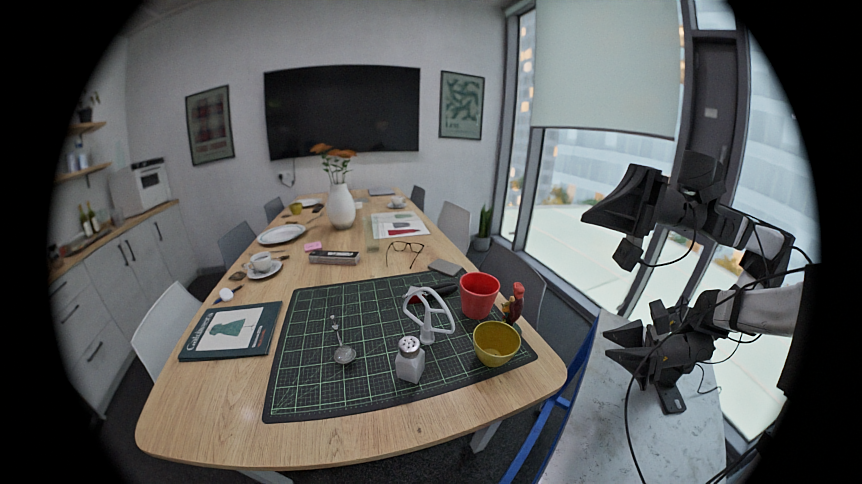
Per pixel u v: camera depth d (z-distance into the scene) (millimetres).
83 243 501
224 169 1621
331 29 1396
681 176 217
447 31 1688
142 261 1036
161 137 1188
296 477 624
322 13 1287
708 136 628
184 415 245
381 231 1130
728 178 556
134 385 643
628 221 267
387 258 882
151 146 1164
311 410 338
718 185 178
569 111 1419
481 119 2215
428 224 1249
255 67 1326
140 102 902
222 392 323
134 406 537
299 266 801
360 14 1398
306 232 1112
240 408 306
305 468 254
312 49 1436
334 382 399
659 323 247
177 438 200
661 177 204
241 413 298
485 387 409
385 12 1449
